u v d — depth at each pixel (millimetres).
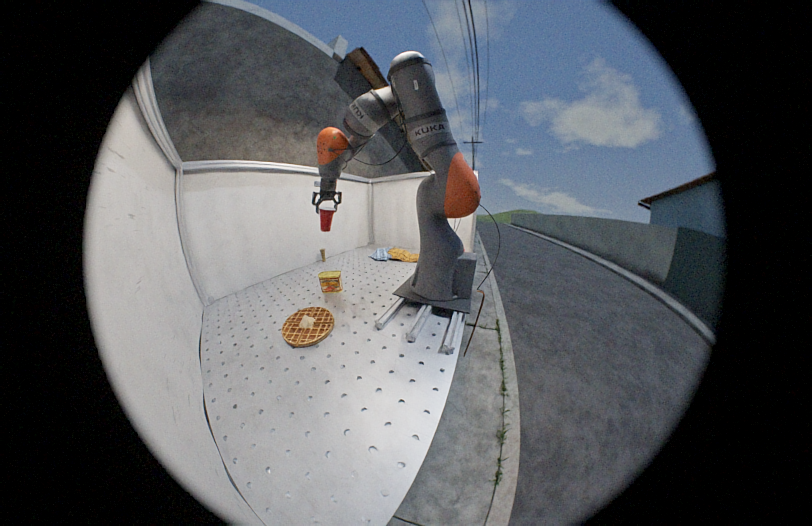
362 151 1308
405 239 1303
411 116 313
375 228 1426
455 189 381
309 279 672
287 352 262
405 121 340
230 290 423
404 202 1217
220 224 362
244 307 372
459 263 478
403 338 363
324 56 507
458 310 425
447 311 475
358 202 1239
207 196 280
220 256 377
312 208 847
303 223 803
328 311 433
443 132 329
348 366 266
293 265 774
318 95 675
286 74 389
